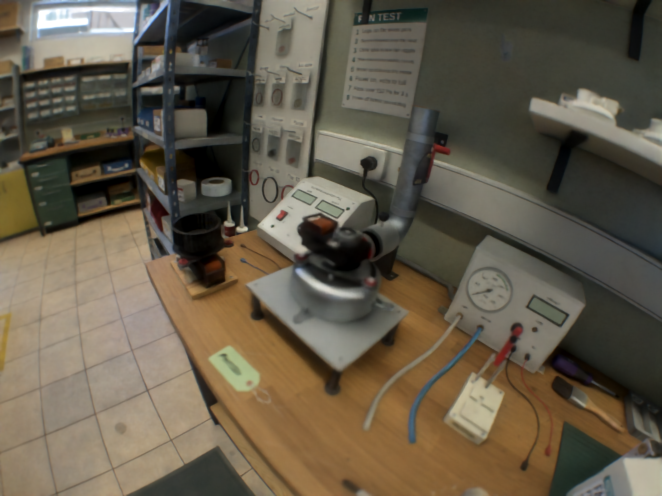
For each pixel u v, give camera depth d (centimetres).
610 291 37.7
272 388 36.5
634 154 17.8
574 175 39.3
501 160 50.0
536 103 23.9
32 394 78.5
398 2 52.1
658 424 23.5
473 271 46.3
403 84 60.1
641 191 29.4
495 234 55.6
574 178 39.5
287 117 90.0
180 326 43.6
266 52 87.8
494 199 50.4
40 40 143.2
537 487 22.3
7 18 90.9
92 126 231.9
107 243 207.4
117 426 85.2
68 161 209.2
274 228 71.4
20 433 60.2
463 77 49.6
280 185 103.5
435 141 57.7
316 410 34.3
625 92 26.4
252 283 45.8
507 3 35.6
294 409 34.0
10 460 47.8
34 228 200.4
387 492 24.5
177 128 93.1
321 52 71.6
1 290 123.8
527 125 43.5
